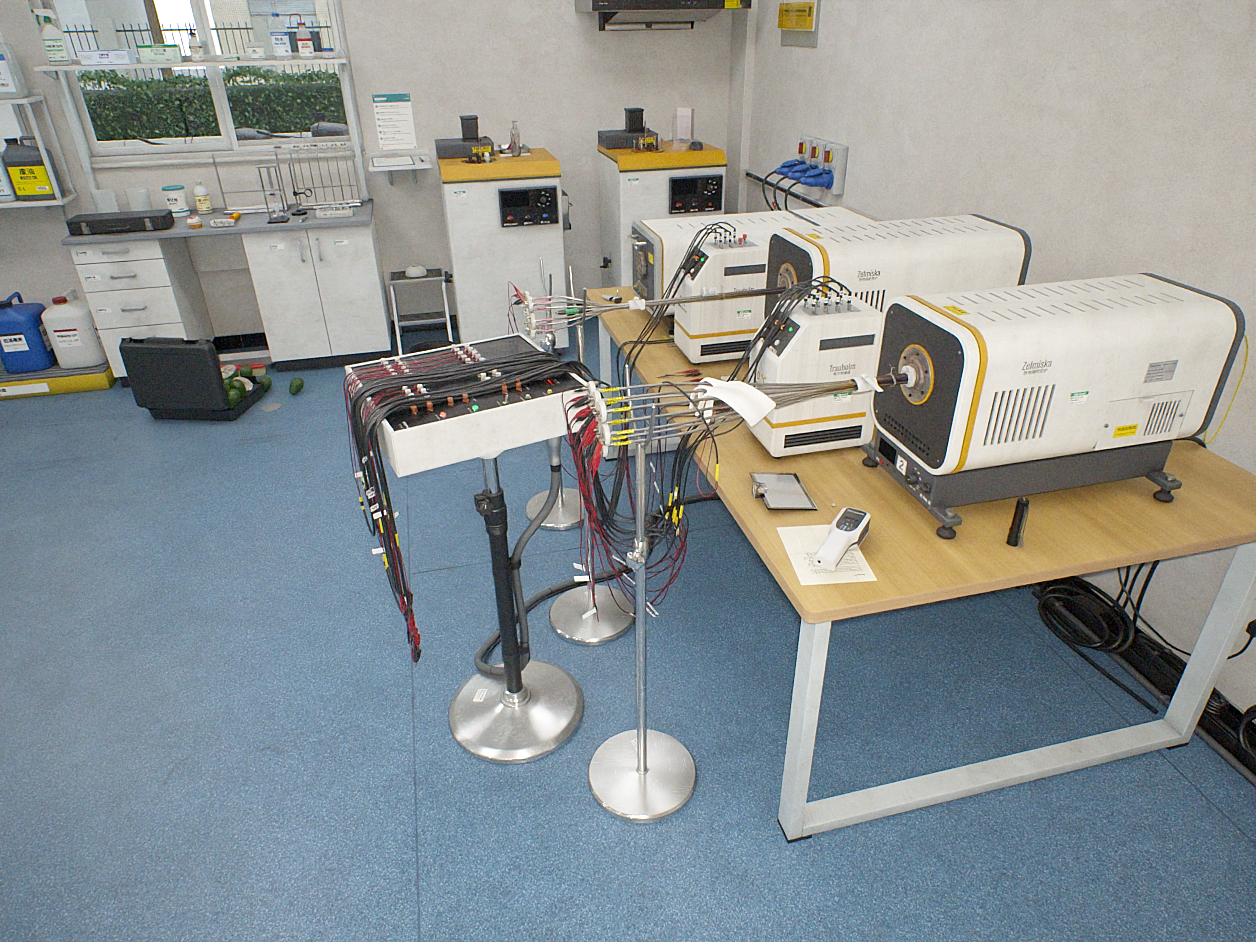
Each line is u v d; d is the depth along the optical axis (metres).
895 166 3.523
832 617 1.592
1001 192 2.904
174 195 4.429
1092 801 2.099
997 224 2.400
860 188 3.825
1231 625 2.034
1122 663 2.508
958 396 1.639
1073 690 2.440
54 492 3.549
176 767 2.234
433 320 4.869
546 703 2.364
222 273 4.855
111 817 2.097
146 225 4.162
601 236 5.114
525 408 1.921
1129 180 2.376
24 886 1.933
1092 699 2.407
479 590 2.904
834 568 1.638
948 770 2.133
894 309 1.828
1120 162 2.398
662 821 2.064
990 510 1.883
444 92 4.689
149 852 2.007
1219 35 2.060
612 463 3.709
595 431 1.613
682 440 2.239
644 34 4.804
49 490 3.565
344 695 2.463
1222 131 2.085
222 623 2.764
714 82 5.030
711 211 4.668
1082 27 2.467
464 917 1.852
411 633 2.139
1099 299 1.774
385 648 2.644
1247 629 2.134
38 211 4.475
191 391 4.002
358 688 2.488
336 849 2.007
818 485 1.993
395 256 5.054
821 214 3.048
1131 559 1.733
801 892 1.893
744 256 2.527
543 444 3.883
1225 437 2.189
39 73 4.189
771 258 2.444
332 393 4.443
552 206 4.372
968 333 1.608
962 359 1.614
